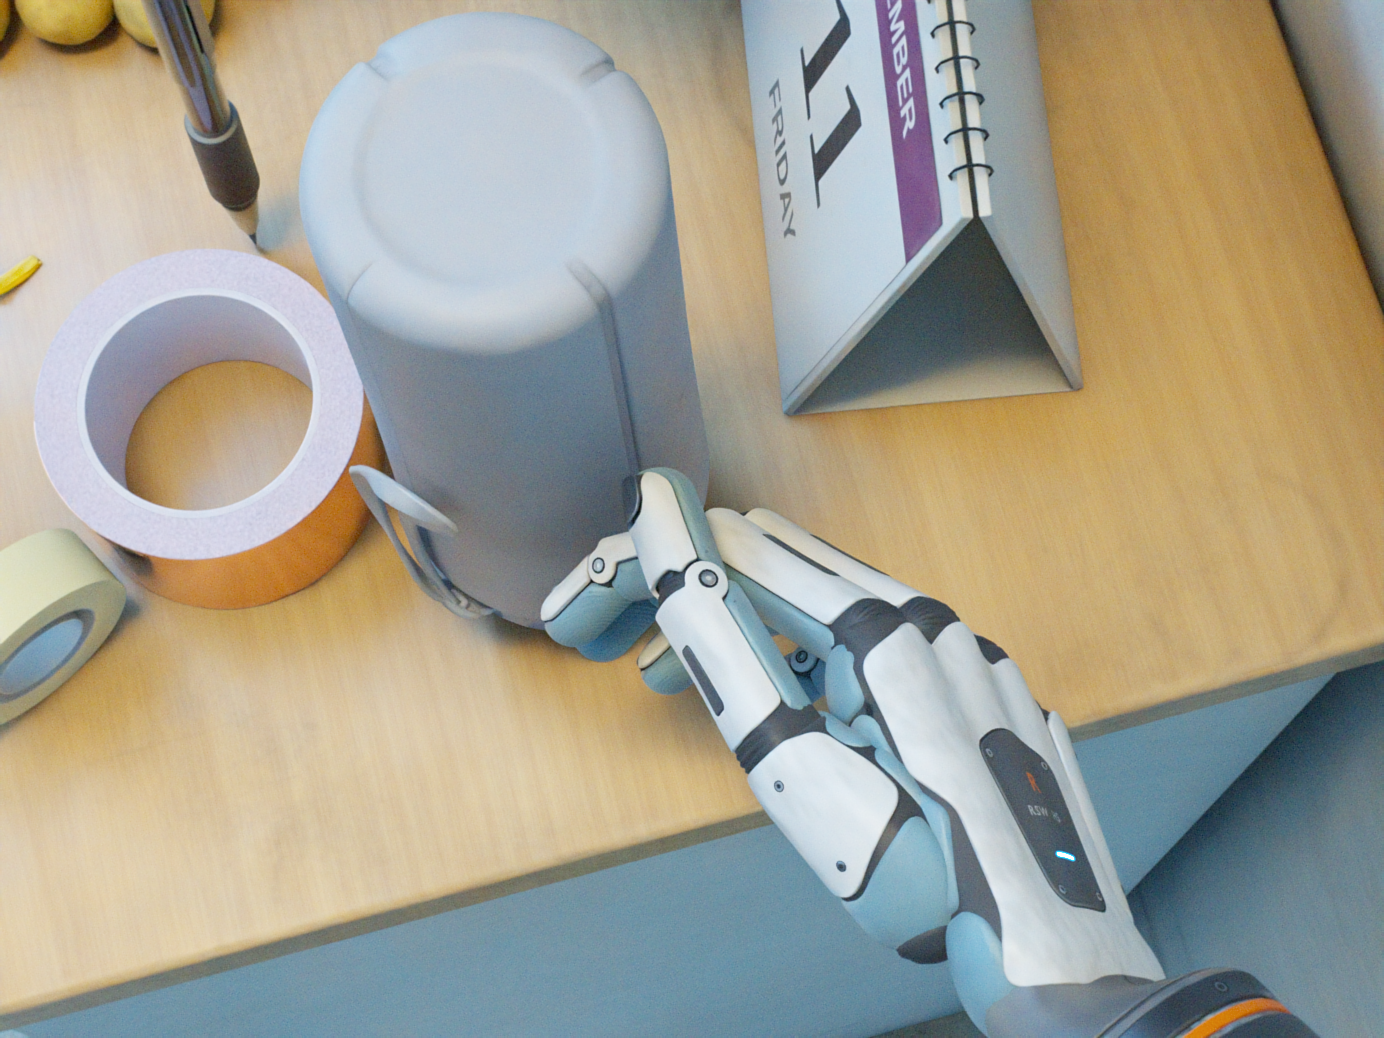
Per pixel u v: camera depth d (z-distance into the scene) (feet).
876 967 4.109
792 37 2.423
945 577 2.419
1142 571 2.421
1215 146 2.536
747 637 1.819
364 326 1.702
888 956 4.013
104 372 2.332
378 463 2.404
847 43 2.287
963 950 1.748
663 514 1.848
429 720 2.382
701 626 1.817
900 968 4.212
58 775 2.368
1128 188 2.524
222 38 2.567
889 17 2.192
